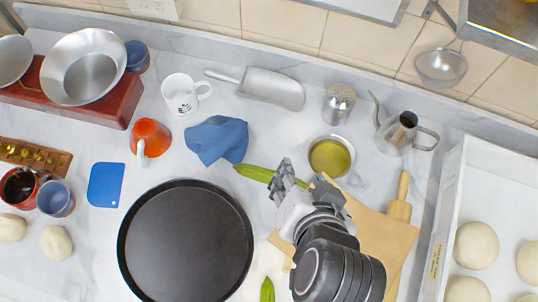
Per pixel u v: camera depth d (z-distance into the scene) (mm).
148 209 951
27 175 913
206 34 950
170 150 986
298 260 409
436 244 902
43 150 973
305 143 994
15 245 927
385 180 976
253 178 944
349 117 1012
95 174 968
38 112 1008
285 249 919
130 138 947
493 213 950
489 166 951
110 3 949
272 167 979
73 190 960
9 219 875
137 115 1007
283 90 1017
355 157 988
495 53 750
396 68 915
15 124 1000
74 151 983
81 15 965
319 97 1024
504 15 439
